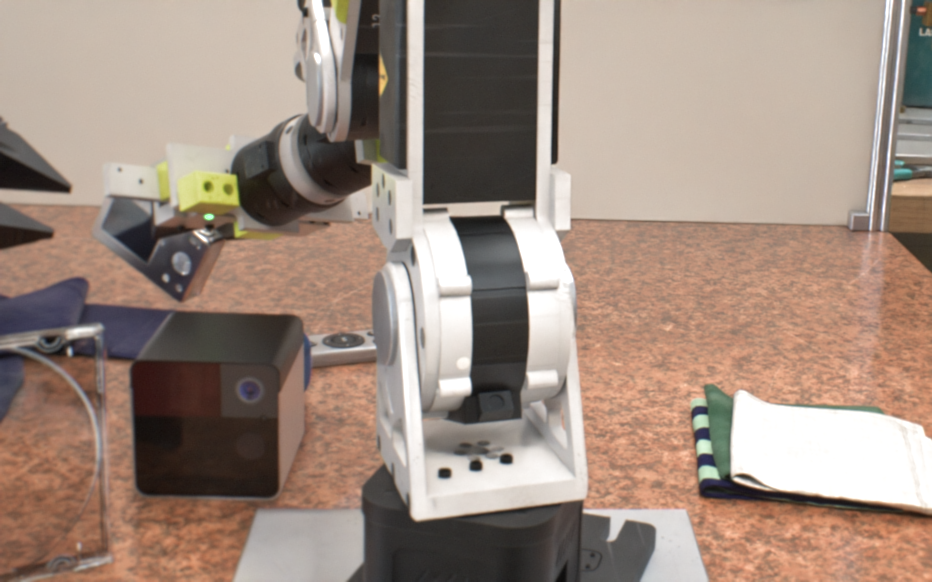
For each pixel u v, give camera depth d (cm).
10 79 131.3
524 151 60.2
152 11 131.5
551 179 60.6
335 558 68.3
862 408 95.3
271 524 71.3
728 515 79.4
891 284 125.5
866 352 107.5
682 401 95.7
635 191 141.3
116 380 93.0
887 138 141.7
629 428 90.7
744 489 81.1
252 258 121.7
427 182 58.8
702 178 141.9
